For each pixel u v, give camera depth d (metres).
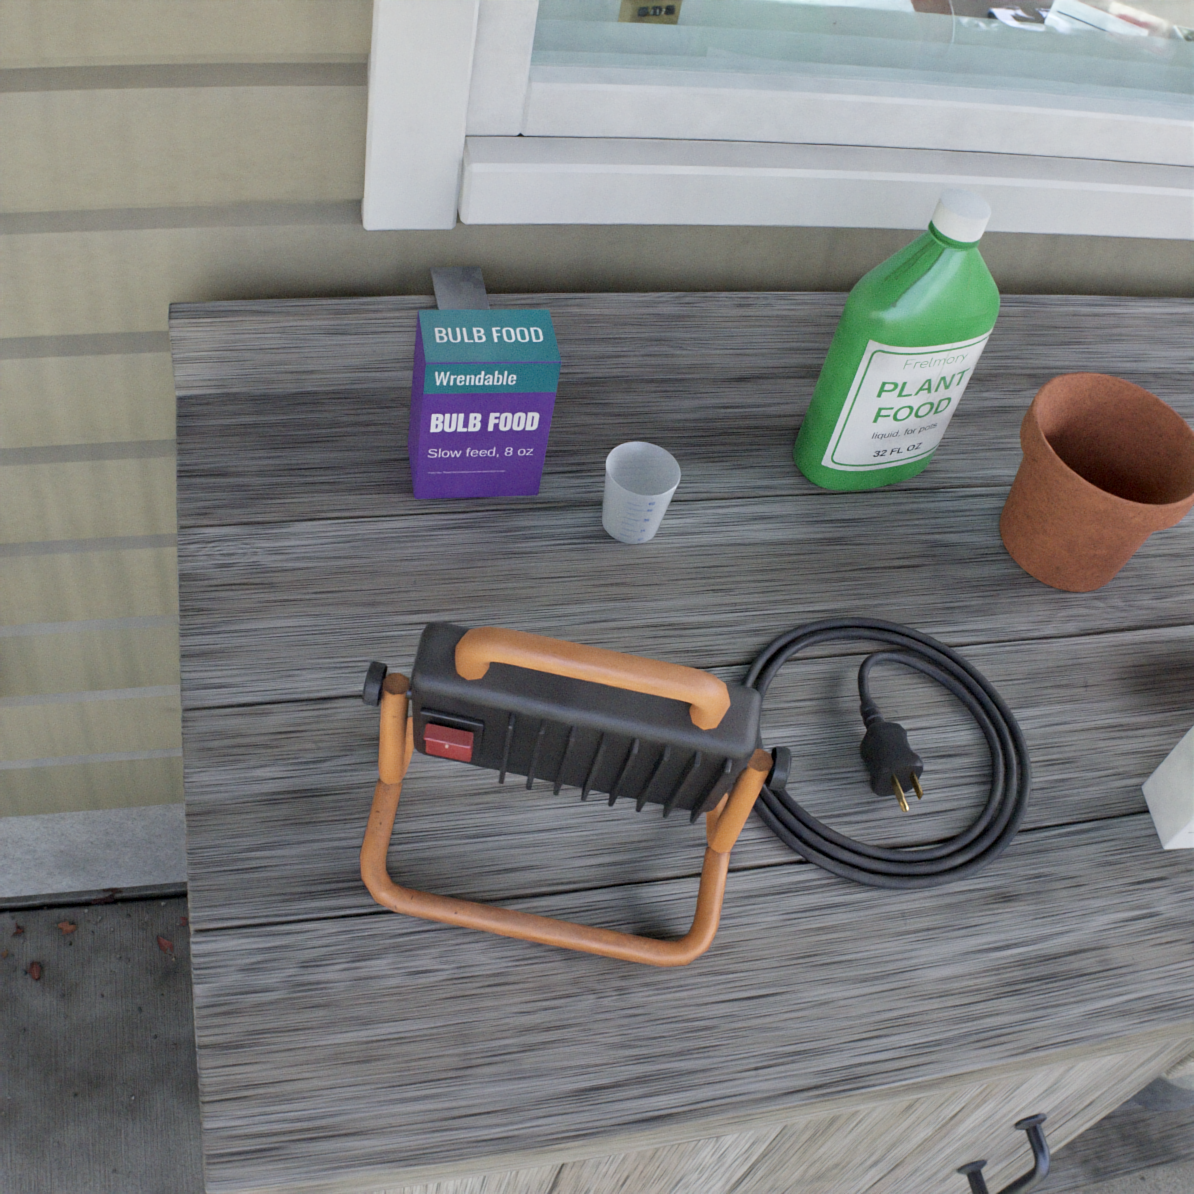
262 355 0.917
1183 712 0.896
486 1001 0.696
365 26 0.809
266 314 0.893
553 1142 0.655
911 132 0.972
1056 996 0.747
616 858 0.761
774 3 1.100
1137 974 0.764
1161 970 0.767
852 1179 0.934
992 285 0.872
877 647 0.889
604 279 1.012
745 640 0.874
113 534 1.107
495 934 0.720
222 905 0.704
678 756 0.635
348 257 0.948
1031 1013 0.738
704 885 0.730
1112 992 0.754
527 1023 0.692
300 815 0.746
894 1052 0.712
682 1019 0.706
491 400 0.846
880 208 0.980
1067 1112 0.924
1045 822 0.822
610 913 0.739
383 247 0.948
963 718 0.862
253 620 0.822
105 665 1.244
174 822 1.503
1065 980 0.754
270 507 0.881
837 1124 0.790
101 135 0.827
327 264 0.948
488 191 0.899
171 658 1.257
